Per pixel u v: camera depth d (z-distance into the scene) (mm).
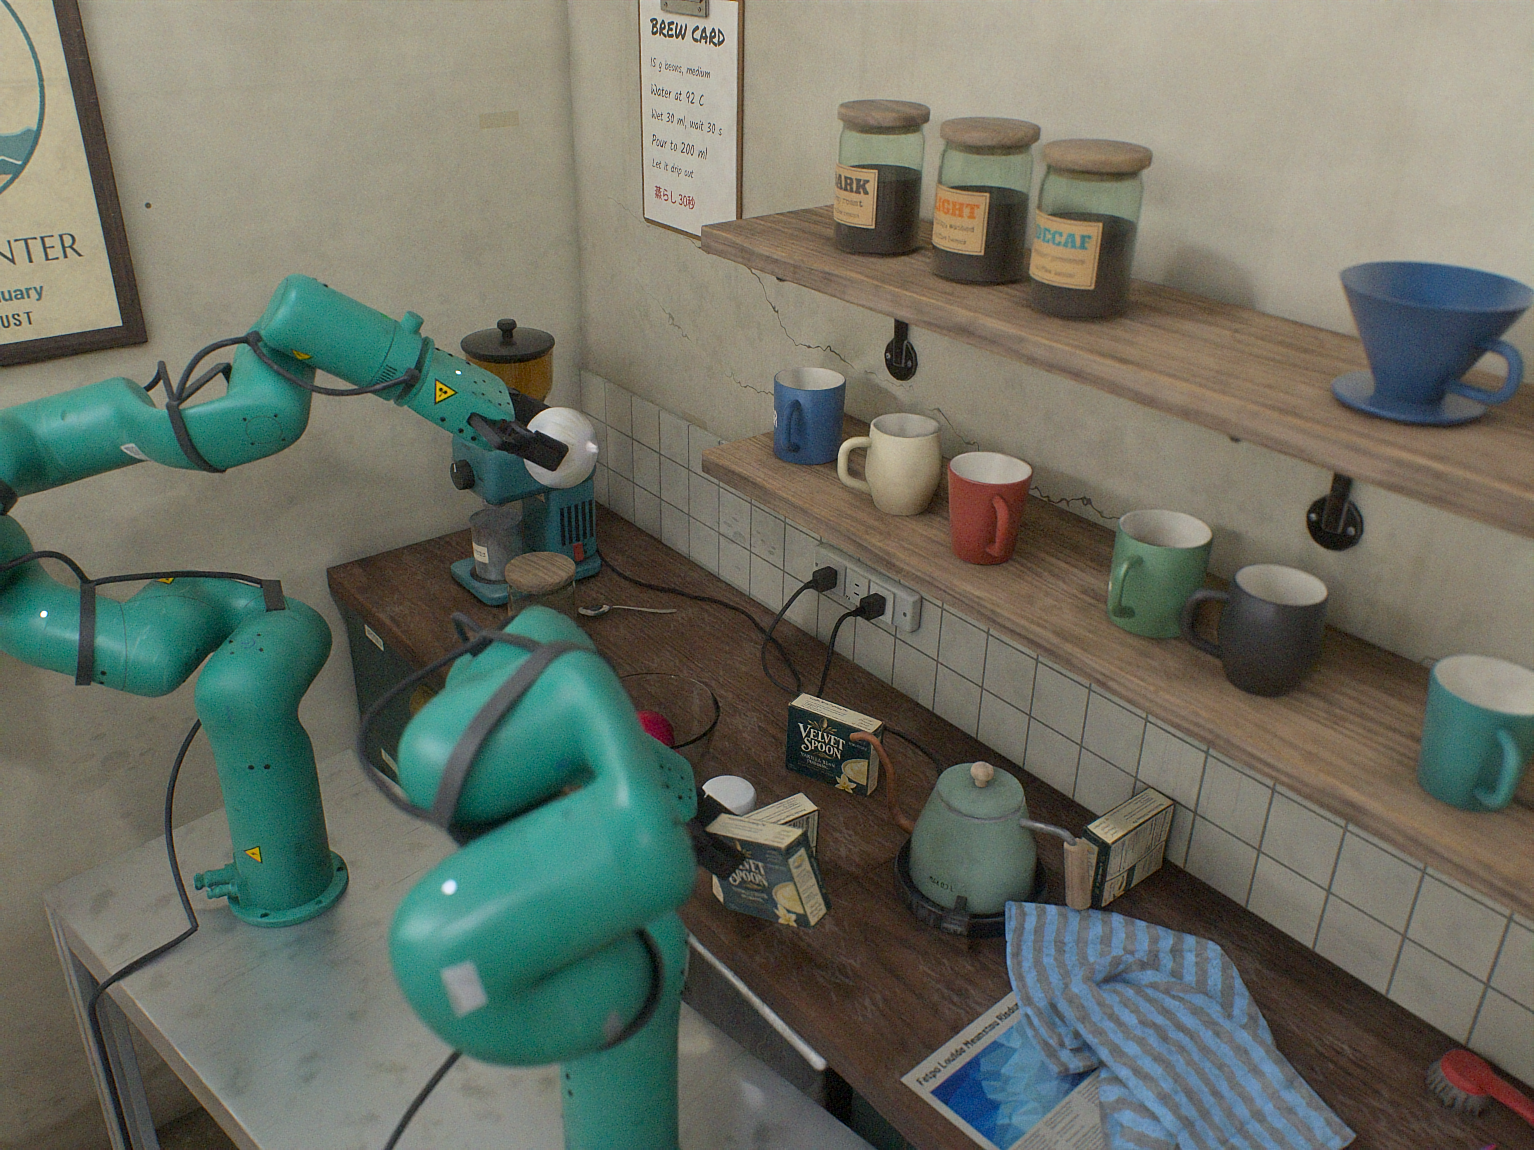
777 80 1610
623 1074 1025
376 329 1274
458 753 792
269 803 1386
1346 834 1263
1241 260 1194
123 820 1958
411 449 2025
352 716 2136
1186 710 1099
